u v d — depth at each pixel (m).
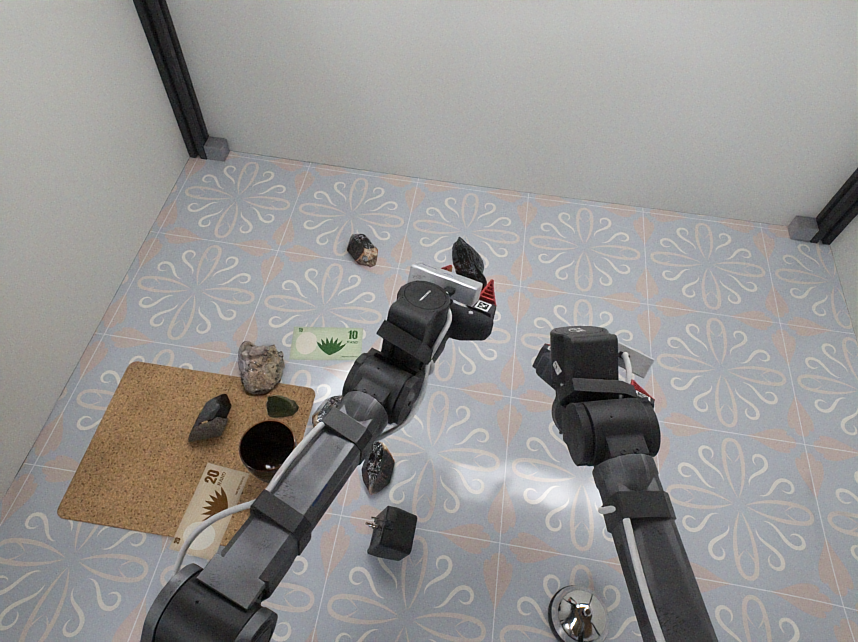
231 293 1.170
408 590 0.891
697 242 1.284
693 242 1.284
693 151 1.201
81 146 1.000
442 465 0.995
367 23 1.088
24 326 0.931
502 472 0.993
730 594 0.905
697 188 1.272
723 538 0.949
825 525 0.967
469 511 0.956
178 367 1.078
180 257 1.214
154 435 1.005
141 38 1.123
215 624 0.465
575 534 0.944
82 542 0.912
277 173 1.354
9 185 0.862
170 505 0.944
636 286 1.214
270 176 1.348
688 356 1.129
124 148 1.119
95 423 1.016
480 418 1.044
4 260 0.872
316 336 1.123
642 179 1.274
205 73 1.228
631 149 1.218
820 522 0.969
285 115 1.282
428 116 1.227
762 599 0.903
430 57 1.122
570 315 1.170
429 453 1.006
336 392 1.061
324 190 1.331
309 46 1.143
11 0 0.833
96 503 0.942
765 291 1.218
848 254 1.225
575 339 0.600
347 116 1.258
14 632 0.849
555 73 1.110
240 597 0.480
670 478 0.999
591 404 0.566
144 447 0.994
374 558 0.913
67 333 1.035
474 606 0.882
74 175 0.993
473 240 1.267
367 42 1.118
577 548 0.932
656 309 1.185
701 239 1.289
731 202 1.289
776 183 1.233
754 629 0.881
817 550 0.945
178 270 1.196
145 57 1.144
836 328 1.175
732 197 1.278
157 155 1.235
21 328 0.925
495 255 1.247
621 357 0.680
